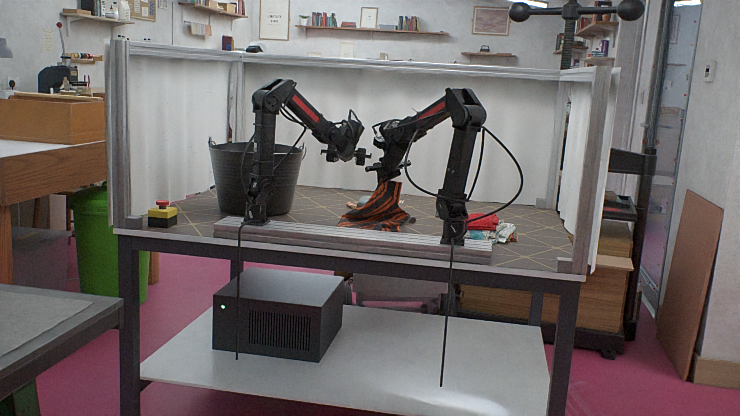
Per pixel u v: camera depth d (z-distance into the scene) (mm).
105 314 1266
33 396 1234
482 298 3496
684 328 3161
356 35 10969
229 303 2490
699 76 3461
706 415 2766
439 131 2965
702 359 3029
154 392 2687
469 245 2016
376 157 3043
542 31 10464
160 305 3639
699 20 3538
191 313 3550
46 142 3050
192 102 2677
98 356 2979
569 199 2503
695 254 3161
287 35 11147
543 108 2879
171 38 8557
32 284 3849
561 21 10390
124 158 2099
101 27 7046
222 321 2508
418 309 3410
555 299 3386
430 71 2870
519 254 2110
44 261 4285
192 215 2379
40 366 1090
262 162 2077
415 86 2952
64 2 6419
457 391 2315
